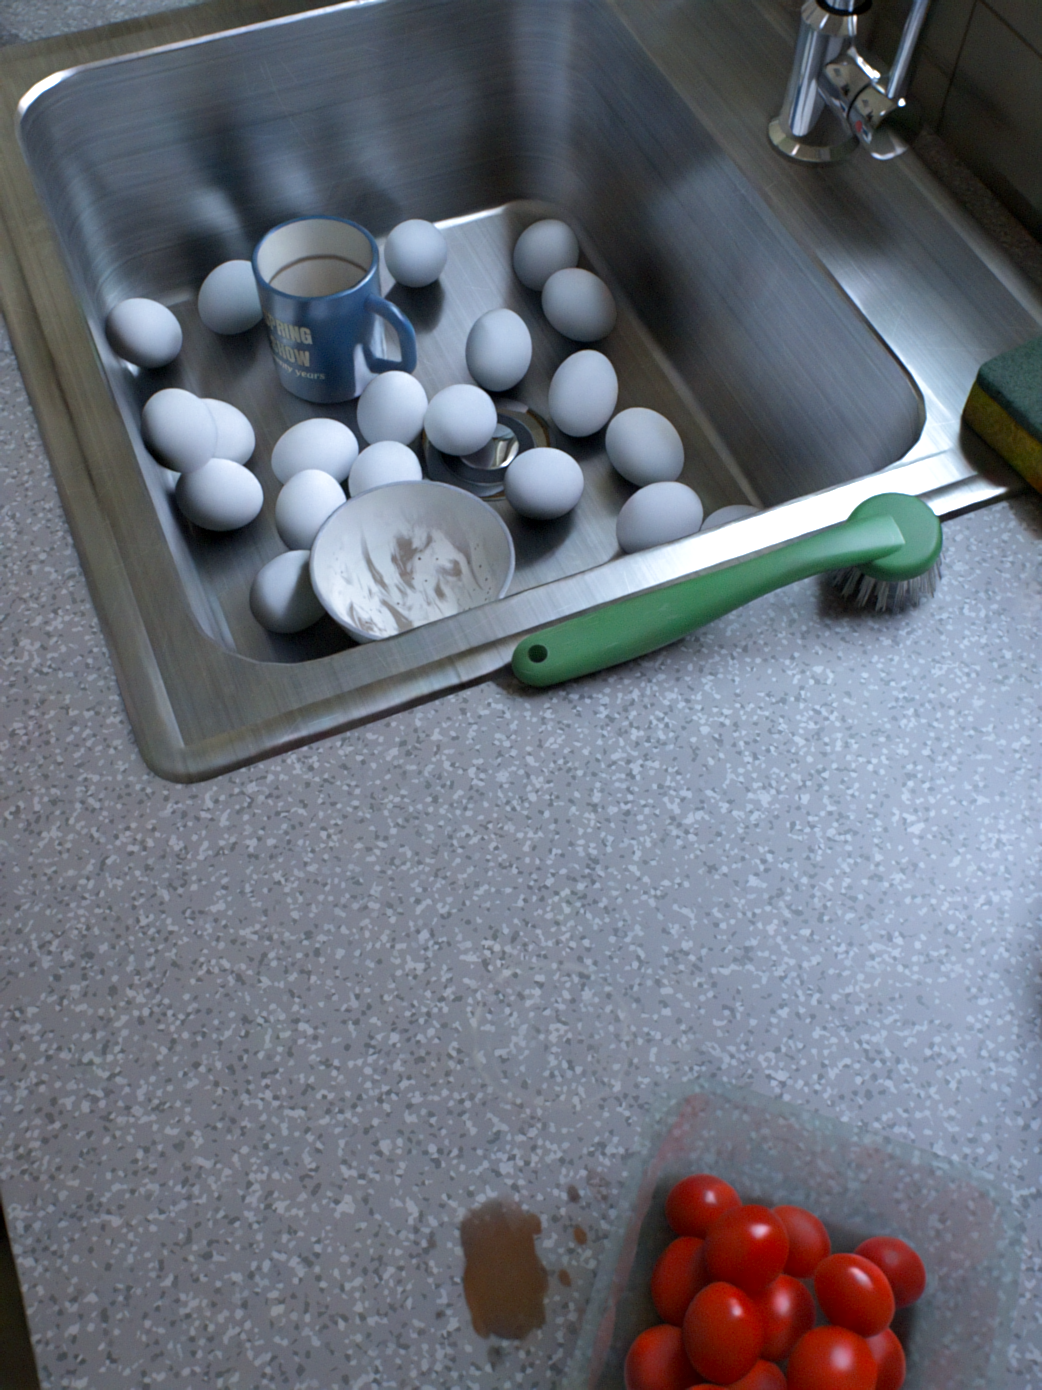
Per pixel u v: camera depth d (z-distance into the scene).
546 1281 0.453
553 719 0.570
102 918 0.523
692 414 0.893
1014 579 0.609
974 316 0.696
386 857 0.536
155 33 0.828
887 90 0.683
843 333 0.715
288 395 0.903
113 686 0.579
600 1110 0.484
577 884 0.530
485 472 0.866
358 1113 0.483
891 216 0.737
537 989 0.507
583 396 0.849
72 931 0.520
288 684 0.577
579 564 0.827
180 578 0.611
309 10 0.841
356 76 0.882
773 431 0.813
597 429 0.868
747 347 0.813
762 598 0.604
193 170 0.887
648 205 0.878
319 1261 0.457
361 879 0.531
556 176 0.979
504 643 0.587
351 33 0.859
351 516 0.783
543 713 0.572
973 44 0.742
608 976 0.510
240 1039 0.497
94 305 0.883
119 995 0.506
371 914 0.524
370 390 0.841
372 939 0.518
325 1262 0.457
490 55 0.908
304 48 0.854
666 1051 0.495
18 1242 0.460
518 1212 0.464
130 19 0.833
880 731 0.567
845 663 0.585
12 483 0.640
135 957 0.514
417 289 0.957
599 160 0.925
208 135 0.873
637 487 0.860
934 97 0.788
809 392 0.763
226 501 0.808
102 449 0.648
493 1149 0.476
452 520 0.797
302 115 0.888
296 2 0.845
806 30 0.707
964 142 0.805
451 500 0.789
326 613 0.808
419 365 0.918
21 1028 0.500
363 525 0.793
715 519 0.800
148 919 0.523
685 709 0.573
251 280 0.905
